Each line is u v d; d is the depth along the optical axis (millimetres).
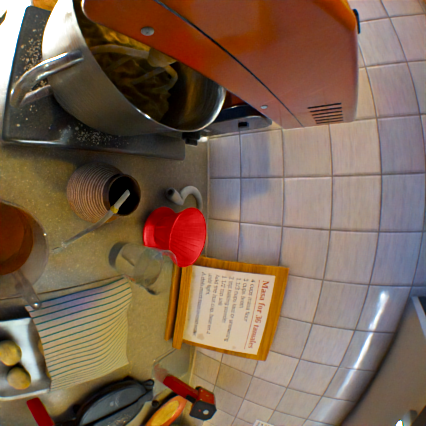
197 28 105
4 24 291
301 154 419
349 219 326
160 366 481
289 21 85
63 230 351
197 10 91
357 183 318
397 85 234
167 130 218
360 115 312
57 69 148
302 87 158
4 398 224
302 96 176
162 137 436
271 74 146
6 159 300
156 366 472
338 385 226
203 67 148
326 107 192
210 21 98
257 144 504
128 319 424
